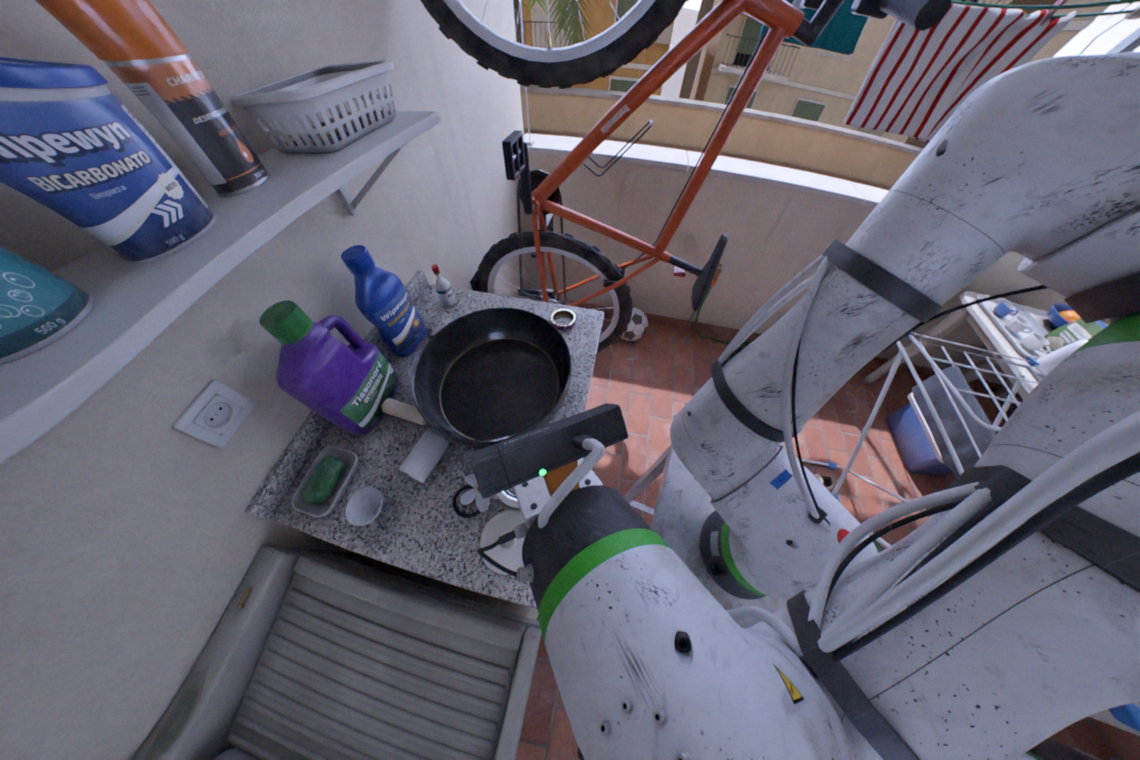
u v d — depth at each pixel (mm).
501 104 1083
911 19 275
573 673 129
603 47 544
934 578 105
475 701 416
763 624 196
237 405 415
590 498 213
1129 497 105
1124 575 100
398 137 407
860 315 245
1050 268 161
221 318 381
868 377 1756
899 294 220
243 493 445
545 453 215
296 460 524
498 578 455
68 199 172
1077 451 81
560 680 137
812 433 1562
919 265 206
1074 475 80
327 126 338
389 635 456
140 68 200
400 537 483
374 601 472
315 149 359
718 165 1212
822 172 3886
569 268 1792
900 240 211
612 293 1081
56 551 247
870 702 123
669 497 562
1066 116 136
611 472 1428
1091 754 831
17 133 149
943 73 694
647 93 588
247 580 444
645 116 3915
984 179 165
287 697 405
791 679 119
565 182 1374
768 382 315
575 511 202
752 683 104
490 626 462
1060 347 953
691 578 159
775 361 309
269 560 465
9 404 141
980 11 588
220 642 390
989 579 124
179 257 230
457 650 452
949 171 180
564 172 760
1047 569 113
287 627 451
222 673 371
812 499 309
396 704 412
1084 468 79
